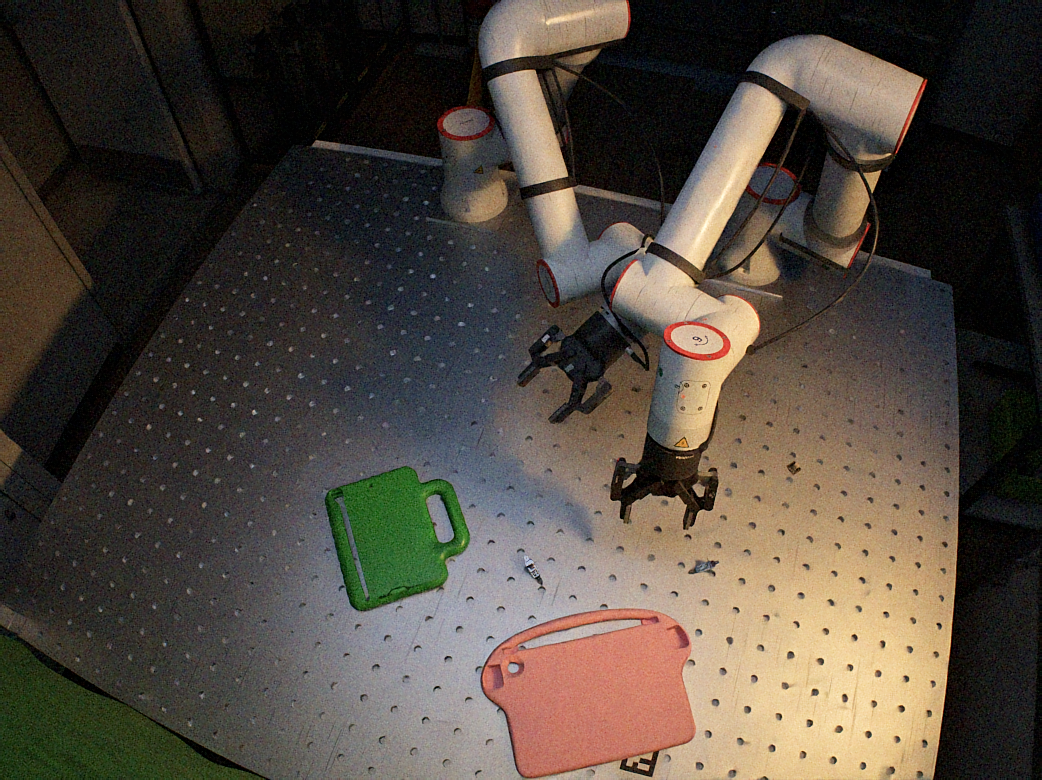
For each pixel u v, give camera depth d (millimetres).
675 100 3137
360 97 3133
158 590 1085
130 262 2665
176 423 1264
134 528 1146
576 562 1114
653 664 1005
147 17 2135
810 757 929
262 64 2518
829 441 1220
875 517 1137
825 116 887
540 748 942
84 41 2256
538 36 984
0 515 1446
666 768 934
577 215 1067
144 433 1253
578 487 1185
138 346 2424
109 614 1057
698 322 848
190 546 1130
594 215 1533
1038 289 1575
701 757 941
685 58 3344
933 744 920
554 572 1105
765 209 1254
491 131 1366
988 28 2507
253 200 1595
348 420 1263
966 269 2563
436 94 3192
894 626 1031
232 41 2542
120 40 2200
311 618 1066
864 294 1404
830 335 1347
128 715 888
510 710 973
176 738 935
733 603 1069
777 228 1267
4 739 407
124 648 1026
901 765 908
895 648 1011
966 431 1952
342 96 2902
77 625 1043
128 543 1130
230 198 2844
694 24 3526
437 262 1466
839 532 1125
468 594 1088
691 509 958
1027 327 1534
